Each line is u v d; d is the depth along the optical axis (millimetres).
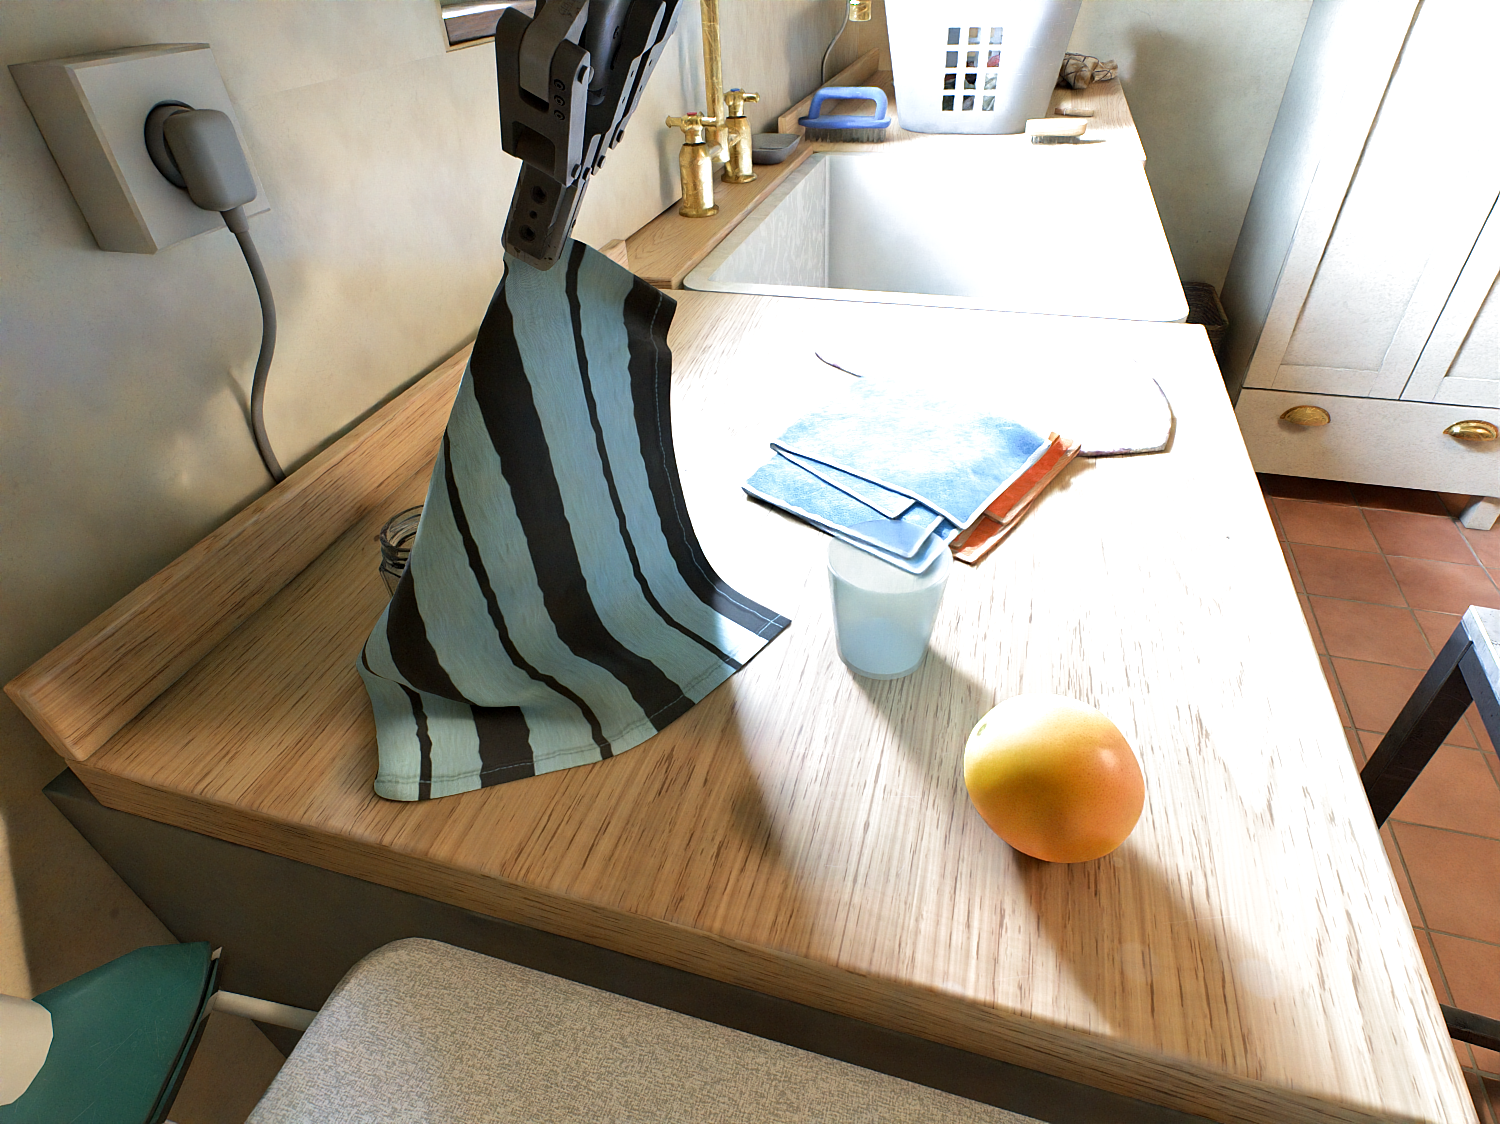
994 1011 294
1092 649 434
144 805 407
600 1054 315
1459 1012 1008
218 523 513
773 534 526
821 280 1472
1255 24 1883
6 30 371
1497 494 1907
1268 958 304
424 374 679
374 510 566
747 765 382
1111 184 1287
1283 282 1772
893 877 335
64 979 470
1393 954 303
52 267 403
